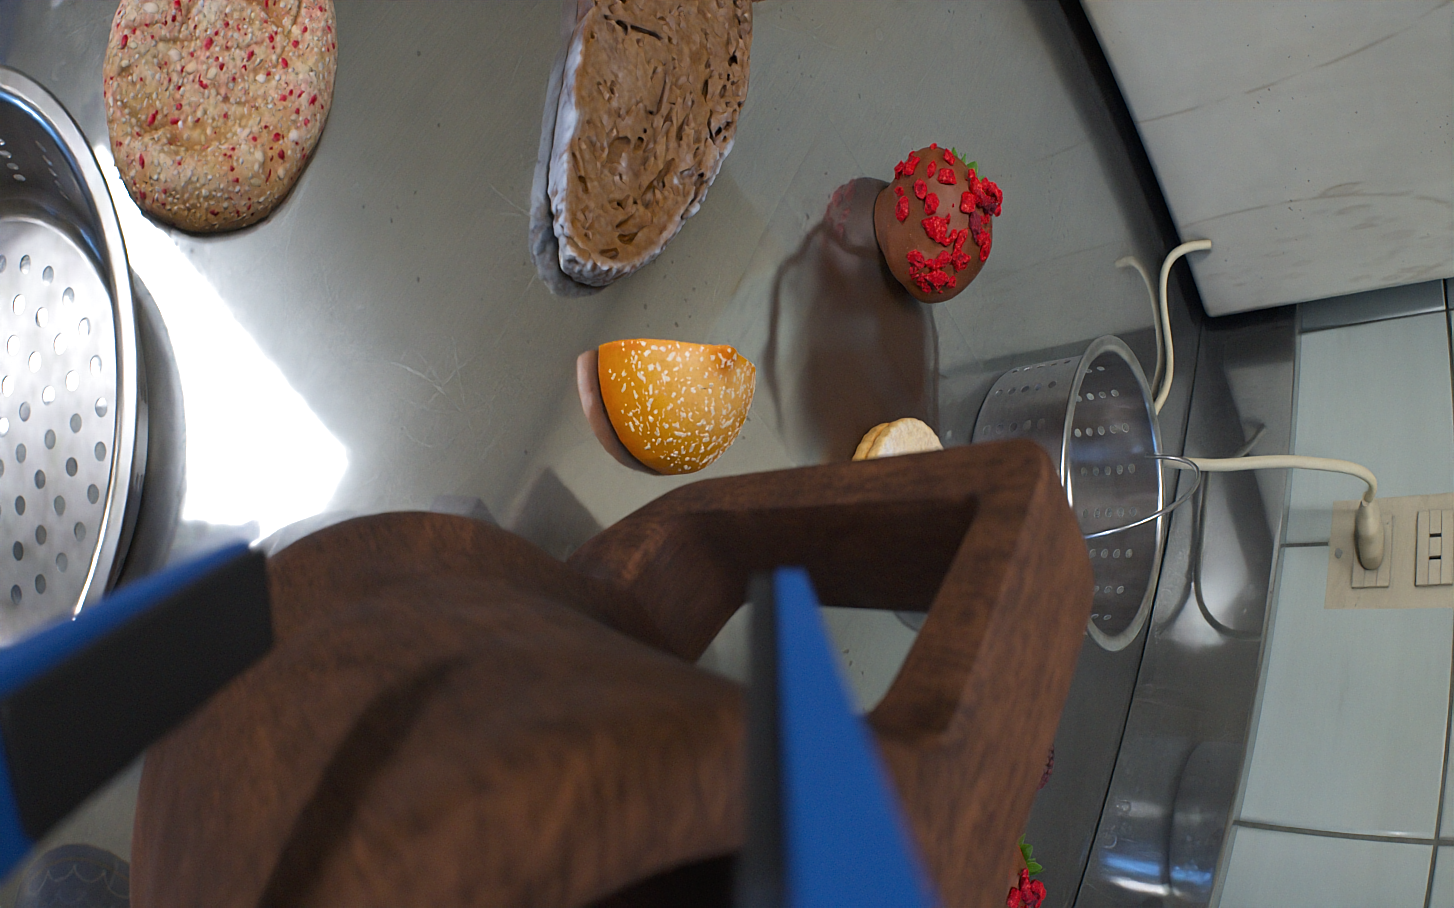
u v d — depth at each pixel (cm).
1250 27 36.3
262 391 18.1
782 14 29.8
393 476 20.3
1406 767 29.9
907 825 7.4
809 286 29.8
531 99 23.3
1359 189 37.3
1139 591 35.1
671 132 25.1
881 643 31.3
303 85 17.6
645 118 24.4
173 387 16.5
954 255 29.8
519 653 7.8
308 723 7.1
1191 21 38.6
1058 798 39.4
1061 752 39.6
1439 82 29.1
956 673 8.5
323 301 19.2
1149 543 36.0
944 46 36.1
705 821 5.9
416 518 13.5
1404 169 34.1
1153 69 42.4
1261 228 44.3
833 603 14.4
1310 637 38.9
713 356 22.8
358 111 19.9
